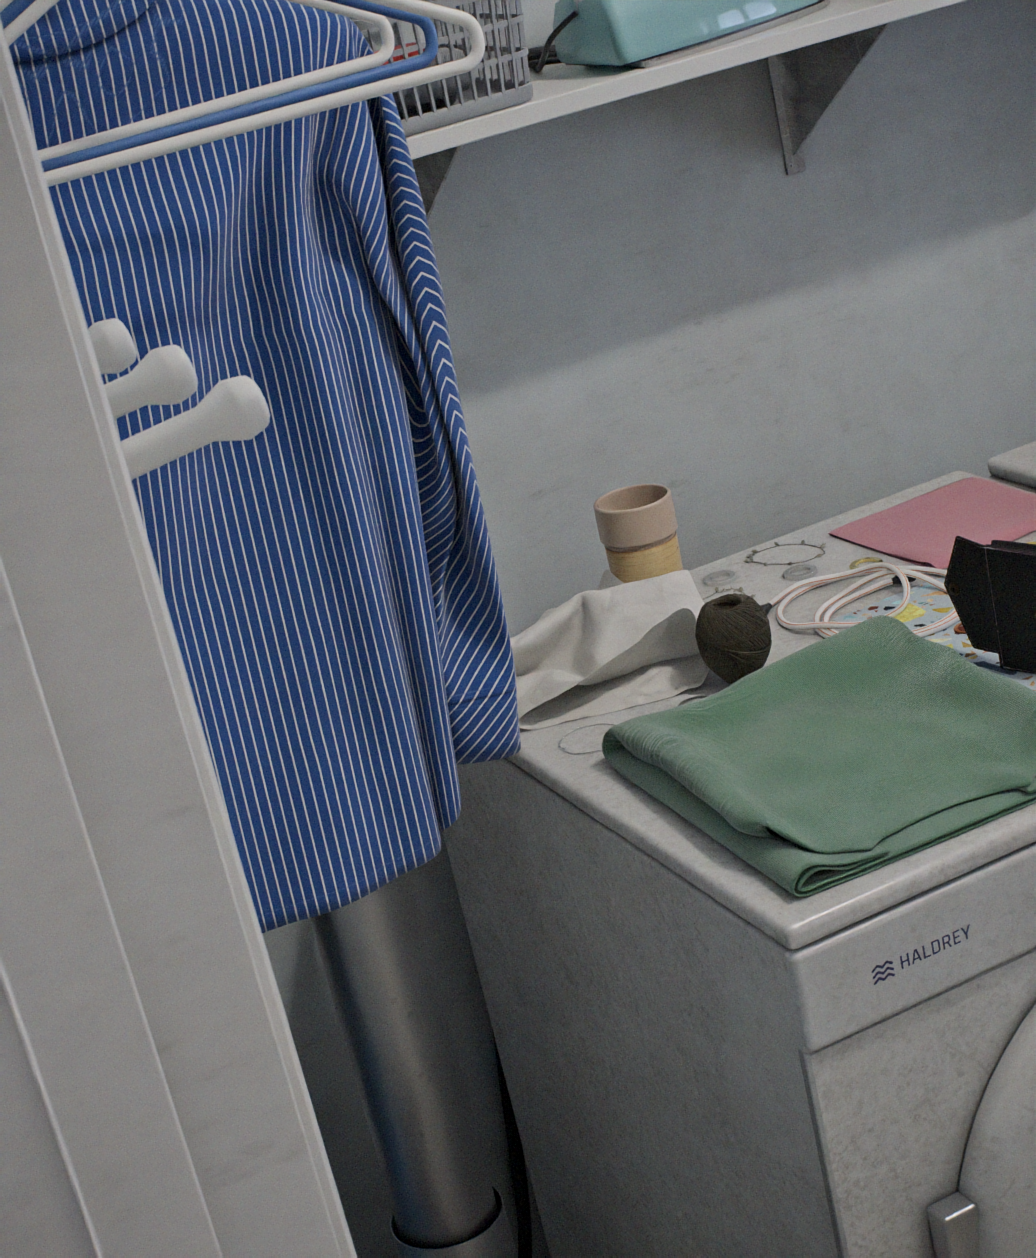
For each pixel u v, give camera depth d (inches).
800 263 101.67
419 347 69.50
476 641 73.58
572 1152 93.36
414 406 71.27
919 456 107.02
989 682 75.87
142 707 25.33
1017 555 77.69
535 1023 91.76
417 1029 84.43
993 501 95.54
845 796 72.89
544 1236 108.92
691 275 99.46
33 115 63.04
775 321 101.86
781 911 67.97
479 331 95.81
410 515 70.63
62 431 24.17
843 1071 69.36
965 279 105.67
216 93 65.30
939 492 97.76
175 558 68.55
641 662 86.52
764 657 83.15
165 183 65.18
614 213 97.14
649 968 78.03
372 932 82.63
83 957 25.29
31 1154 26.09
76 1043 25.51
